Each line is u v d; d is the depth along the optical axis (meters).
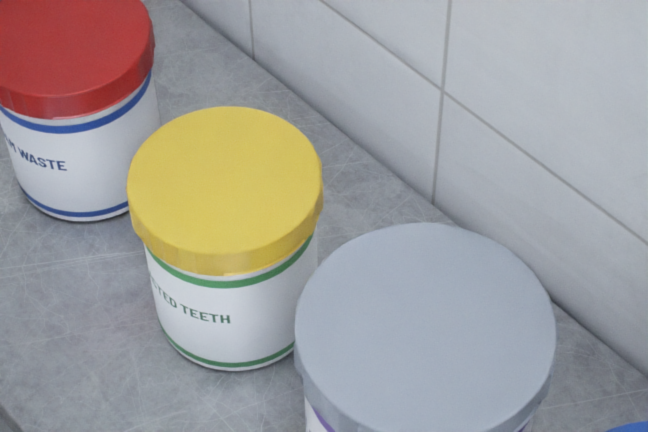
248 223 0.565
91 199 0.678
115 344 0.646
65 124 0.634
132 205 0.572
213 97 0.751
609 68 0.537
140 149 0.592
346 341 0.503
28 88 0.617
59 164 0.656
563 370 0.634
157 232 0.562
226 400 0.625
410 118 0.679
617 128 0.554
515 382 0.491
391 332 0.505
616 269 0.611
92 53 0.631
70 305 0.661
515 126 0.611
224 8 0.773
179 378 0.633
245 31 0.769
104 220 0.695
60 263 0.677
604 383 0.630
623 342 0.640
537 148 0.607
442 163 0.679
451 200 0.692
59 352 0.643
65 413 0.621
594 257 0.619
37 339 0.648
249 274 0.575
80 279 0.671
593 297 0.638
